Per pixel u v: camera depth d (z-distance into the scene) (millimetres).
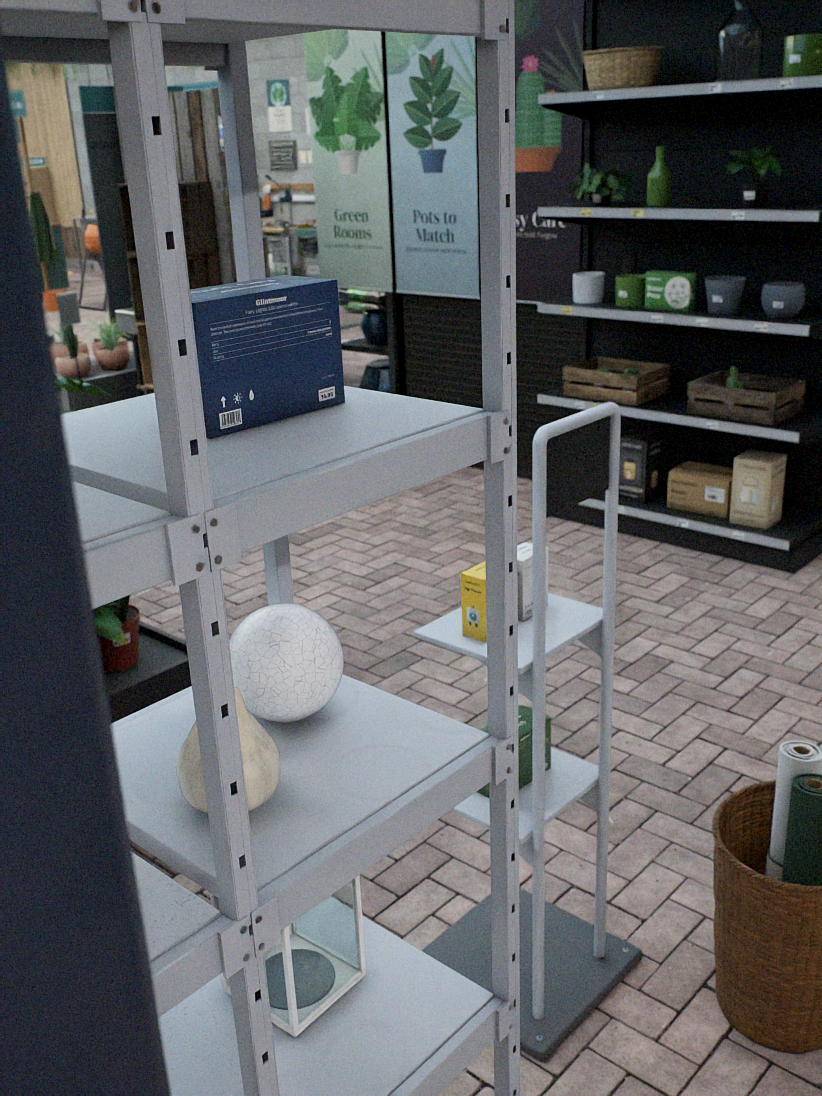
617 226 5107
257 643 1214
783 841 2251
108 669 2979
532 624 2180
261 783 1081
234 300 1011
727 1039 2288
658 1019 2344
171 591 4696
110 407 1172
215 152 6133
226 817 919
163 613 4479
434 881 2813
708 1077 2197
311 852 1045
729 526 4738
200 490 823
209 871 1023
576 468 1978
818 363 4655
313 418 1090
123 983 350
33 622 297
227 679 886
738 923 2179
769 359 4797
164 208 748
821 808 2064
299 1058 1289
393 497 5786
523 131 5322
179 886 1004
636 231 5048
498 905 1317
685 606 4335
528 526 5282
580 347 5503
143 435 1054
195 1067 1283
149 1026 367
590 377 5004
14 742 300
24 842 310
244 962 973
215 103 6030
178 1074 1274
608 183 4785
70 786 318
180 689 2979
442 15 913
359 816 1096
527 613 2198
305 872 1020
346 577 4765
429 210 5859
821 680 3722
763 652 3934
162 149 737
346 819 1092
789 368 4748
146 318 781
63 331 7424
